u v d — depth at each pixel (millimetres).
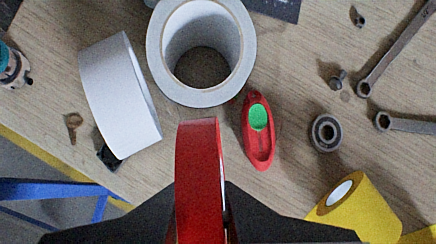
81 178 1254
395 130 397
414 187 387
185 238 118
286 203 379
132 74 286
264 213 108
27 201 1234
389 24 418
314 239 92
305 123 394
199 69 400
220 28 347
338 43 412
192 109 296
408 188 387
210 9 320
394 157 392
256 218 104
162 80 293
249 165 384
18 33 399
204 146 129
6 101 386
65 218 1229
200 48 404
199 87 397
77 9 407
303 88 401
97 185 936
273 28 412
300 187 382
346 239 92
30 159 1258
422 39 417
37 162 1257
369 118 398
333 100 400
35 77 392
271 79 401
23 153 1261
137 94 288
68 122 382
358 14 419
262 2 413
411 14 422
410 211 382
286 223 100
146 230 95
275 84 401
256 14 414
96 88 283
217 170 122
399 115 400
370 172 388
